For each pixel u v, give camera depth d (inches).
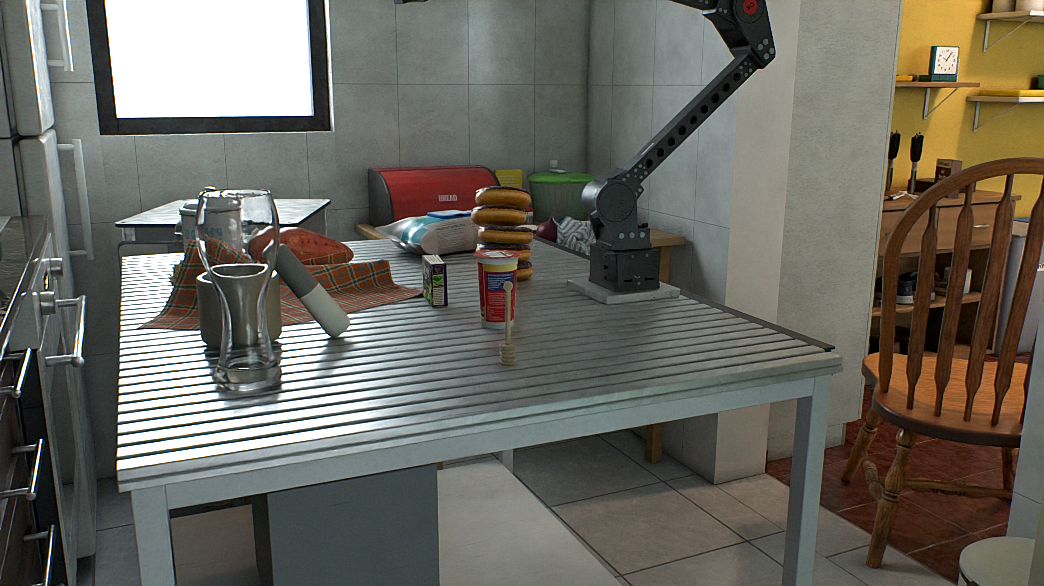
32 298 55.43
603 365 44.53
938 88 152.65
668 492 102.92
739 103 94.40
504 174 113.59
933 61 143.14
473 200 107.07
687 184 103.91
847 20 101.38
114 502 99.80
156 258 71.16
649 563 87.55
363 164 111.43
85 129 96.98
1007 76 159.60
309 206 92.19
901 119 150.41
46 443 58.08
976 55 154.95
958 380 91.50
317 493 59.39
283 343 47.94
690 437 108.51
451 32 112.65
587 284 59.78
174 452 33.62
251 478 34.45
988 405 85.93
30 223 71.49
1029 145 166.41
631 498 101.38
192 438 34.96
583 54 121.48
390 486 61.54
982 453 114.36
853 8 101.38
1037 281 153.69
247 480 34.40
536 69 118.91
